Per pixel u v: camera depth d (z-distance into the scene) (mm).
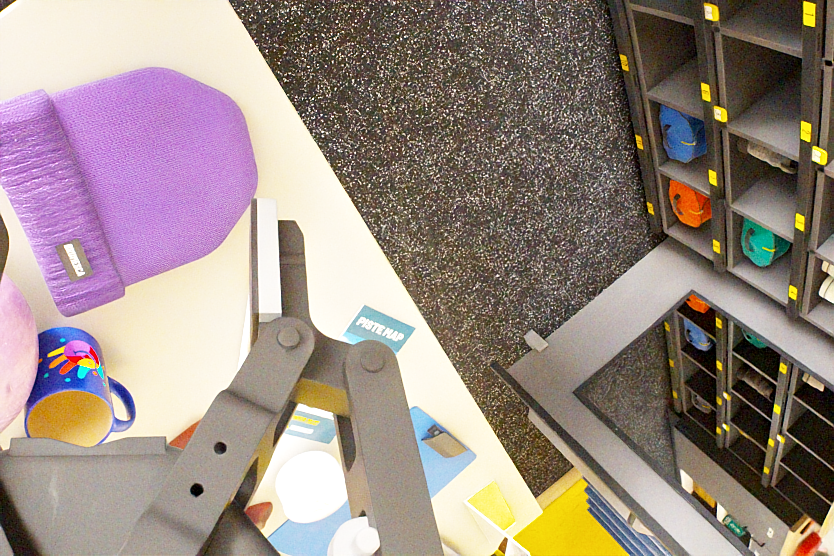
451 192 1707
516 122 1693
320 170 636
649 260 2210
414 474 124
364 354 136
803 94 1194
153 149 522
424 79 1485
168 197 550
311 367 138
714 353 1858
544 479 2871
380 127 1495
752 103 1517
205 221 581
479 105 1604
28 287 540
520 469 2700
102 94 477
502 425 2436
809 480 1502
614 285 2201
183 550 99
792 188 1656
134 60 491
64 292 537
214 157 554
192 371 682
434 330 1956
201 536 102
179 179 547
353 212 682
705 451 1676
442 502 1086
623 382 1925
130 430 679
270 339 134
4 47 434
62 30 450
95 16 458
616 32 1609
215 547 108
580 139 1848
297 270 153
